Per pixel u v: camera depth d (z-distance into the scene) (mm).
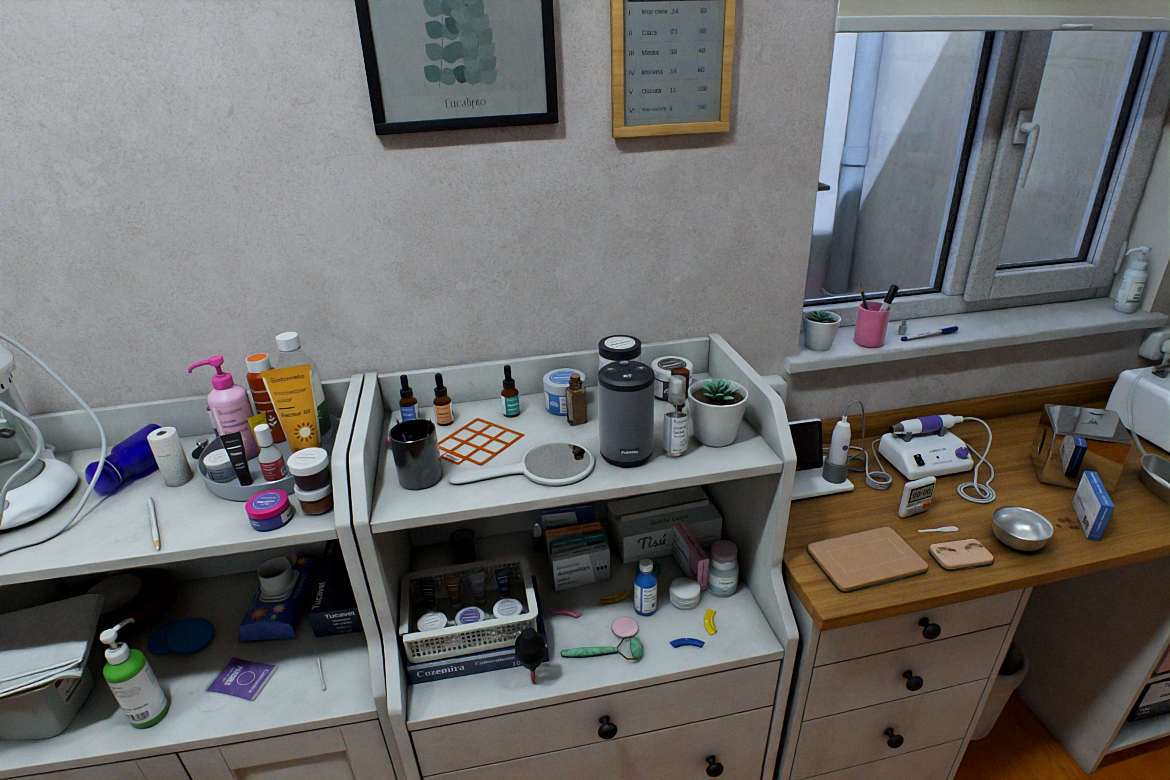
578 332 1293
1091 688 1593
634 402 1006
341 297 1172
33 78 933
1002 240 1496
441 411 1191
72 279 1069
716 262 1281
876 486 1359
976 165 1423
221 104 999
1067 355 1572
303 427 1069
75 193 1013
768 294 1336
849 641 1152
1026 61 1310
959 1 1122
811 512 1305
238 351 1180
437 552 1405
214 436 1204
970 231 1493
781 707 1217
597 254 1228
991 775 1644
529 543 1421
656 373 1244
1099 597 1548
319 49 992
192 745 1028
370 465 1037
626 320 1301
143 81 964
